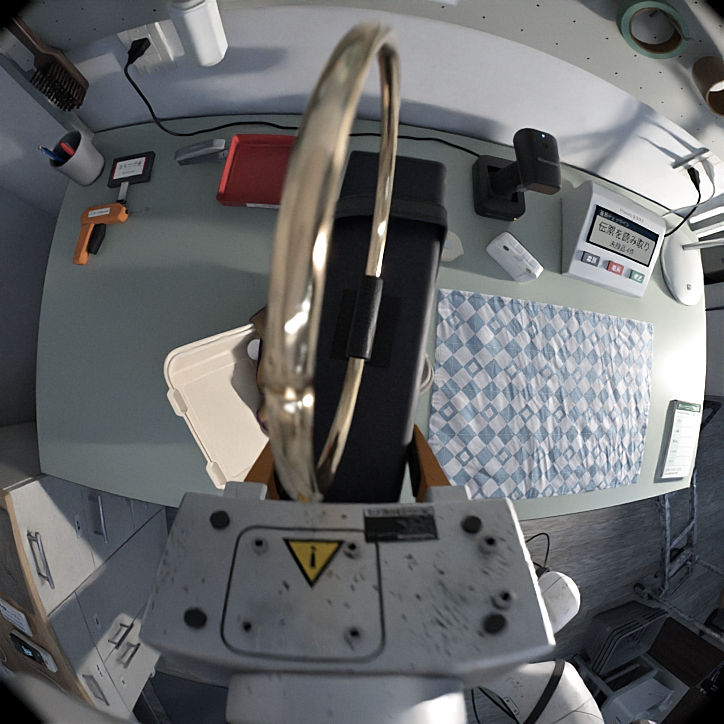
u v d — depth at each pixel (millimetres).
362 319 140
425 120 588
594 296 629
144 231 544
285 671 60
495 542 90
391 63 71
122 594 808
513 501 606
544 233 618
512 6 258
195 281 555
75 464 523
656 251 562
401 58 425
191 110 543
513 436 605
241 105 548
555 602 407
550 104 467
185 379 423
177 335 551
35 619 395
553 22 264
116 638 690
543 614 71
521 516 608
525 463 607
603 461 628
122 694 579
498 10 271
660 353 650
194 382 433
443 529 98
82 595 599
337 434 113
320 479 78
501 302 606
